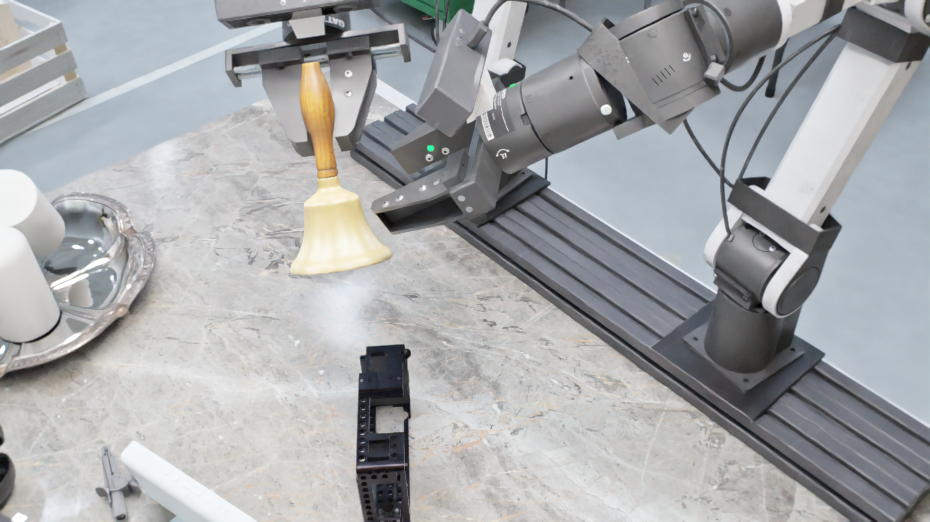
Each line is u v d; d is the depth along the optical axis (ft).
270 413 3.137
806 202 2.634
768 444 2.929
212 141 4.366
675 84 1.890
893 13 2.362
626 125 1.987
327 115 2.283
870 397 2.962
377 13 3.426
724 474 2.912
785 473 2.910
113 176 4.175
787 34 2.032
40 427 3.116
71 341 3.220
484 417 3.103
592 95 1.953
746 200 2.758
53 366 3.321
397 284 3.600
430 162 2.354
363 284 3.604
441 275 3.632
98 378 3.273
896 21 2.372
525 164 2.105
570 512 2.823
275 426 3.095
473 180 1.945
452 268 3.661
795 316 2.978
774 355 3.054
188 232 3.867
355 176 4.132
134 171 4.200
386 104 4.572
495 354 3.314
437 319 3.452
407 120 4.223
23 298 3.284
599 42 1.936
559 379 3.220
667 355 3.090
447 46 2.011
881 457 2.790
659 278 3.399
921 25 2.255
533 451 2.995
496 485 2.902
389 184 4.066
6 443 3.069
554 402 3.144
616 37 1.915
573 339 3.360
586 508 2.832
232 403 3.174
